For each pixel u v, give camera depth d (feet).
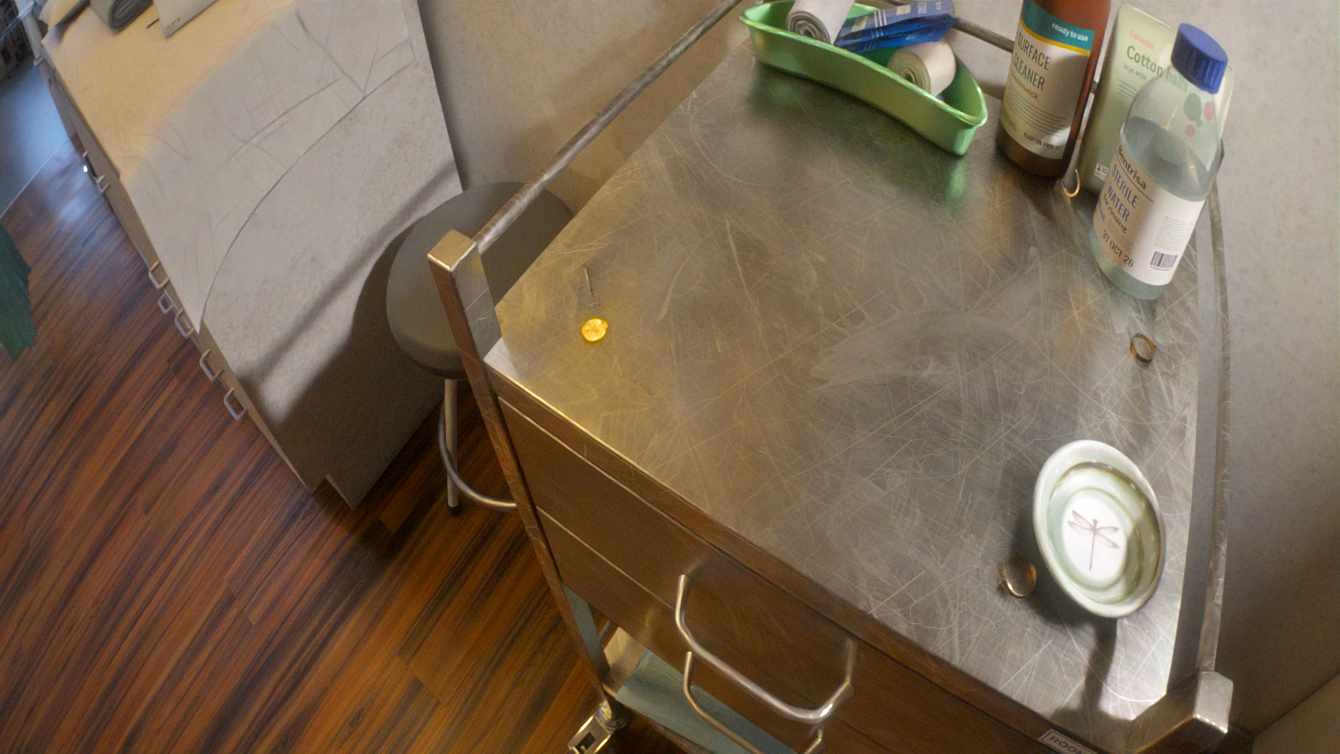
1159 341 1.372
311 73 2.914
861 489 1.227
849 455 1.269
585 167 3.642
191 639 3.853
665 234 1.631
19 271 5.155
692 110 1.925
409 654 3.874
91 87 2.894
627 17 2.841
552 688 3.757
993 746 1.112
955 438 1.272
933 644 1.052
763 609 1.330
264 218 3.110
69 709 3.390
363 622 3.989
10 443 4.927
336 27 2.941
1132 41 1.377
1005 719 1.028
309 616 4.003
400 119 3.740
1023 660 1.014
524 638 3.934
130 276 6.268
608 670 2.880
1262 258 1.638
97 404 5.164
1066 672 0.989
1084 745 0.925
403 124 3.775
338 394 4.012
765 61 2.024
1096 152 1.583
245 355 3.257
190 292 2.593
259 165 2.820
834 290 1.504
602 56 3.073
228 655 3.809
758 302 1.495
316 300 3.624
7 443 4.928
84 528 4.344
